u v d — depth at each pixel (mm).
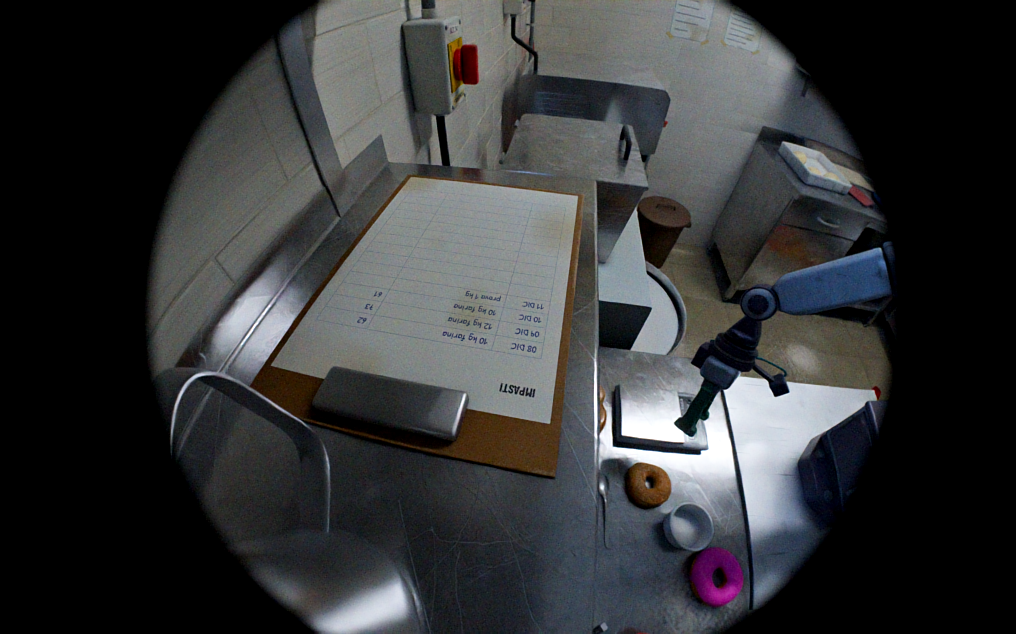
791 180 1528
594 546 171
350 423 206
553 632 144
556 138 811
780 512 598
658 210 2062
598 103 1081
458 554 166
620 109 1085
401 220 344
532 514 181
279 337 250
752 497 621
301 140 277
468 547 169
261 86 216
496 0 827
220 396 214
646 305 769
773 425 722
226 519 163
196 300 200
